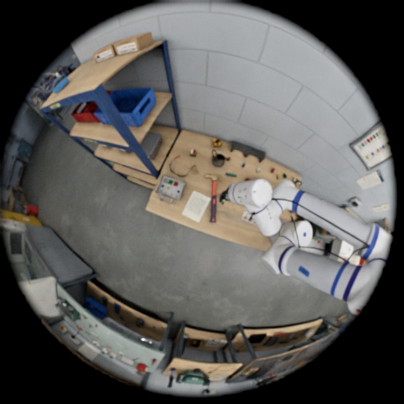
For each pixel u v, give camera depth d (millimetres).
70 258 1352
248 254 1678
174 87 639
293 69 281
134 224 1760
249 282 1593
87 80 249
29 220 1284
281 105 507
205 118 851
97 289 1311
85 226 1740
